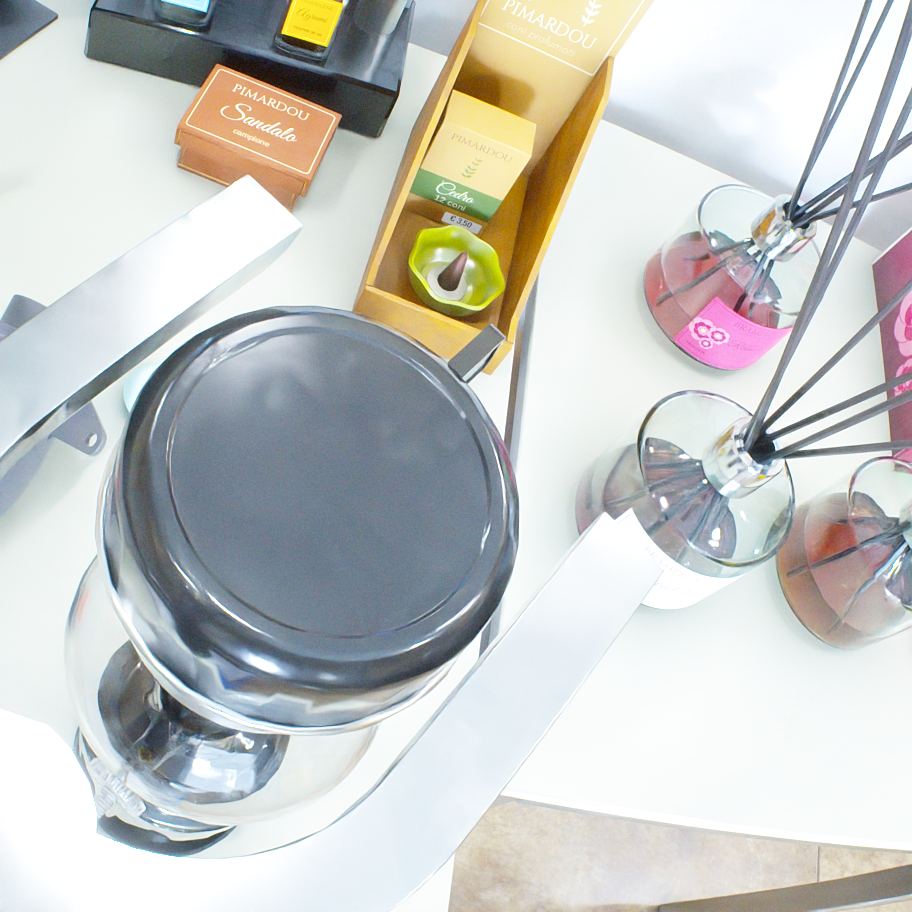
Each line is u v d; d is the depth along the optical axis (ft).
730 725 1.848
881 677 2.046
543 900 4.083
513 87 2.041
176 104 1.978
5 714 0.398
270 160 1.838
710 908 3.875
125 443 0.484
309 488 0.504
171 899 0.391
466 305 1.898
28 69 1.873
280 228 0.564
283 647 0.462
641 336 2.187
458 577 0.514
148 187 1.864
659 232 2.363
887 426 2.399
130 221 1.816
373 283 1.836
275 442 0.507
